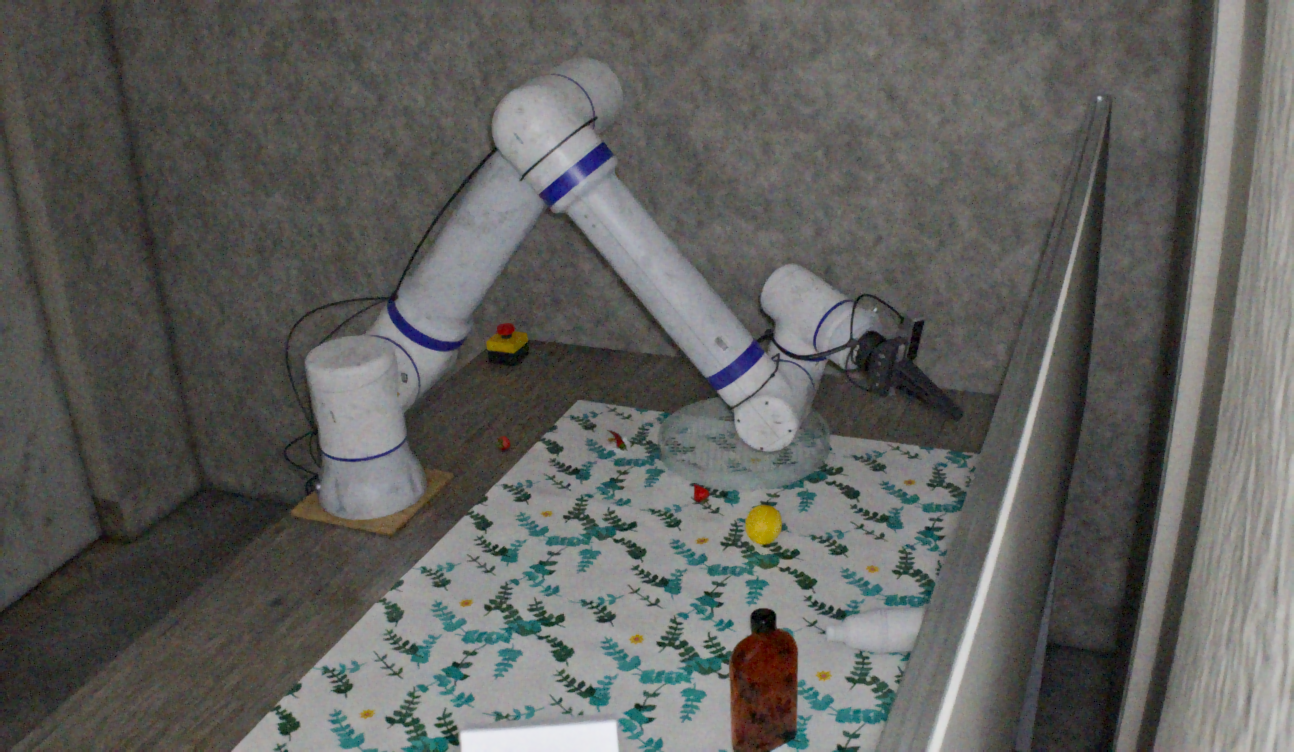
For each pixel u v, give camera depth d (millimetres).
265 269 3674
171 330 3943
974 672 851
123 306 3746
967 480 2219
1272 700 389
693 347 1922
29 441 3597
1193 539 1345
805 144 2886
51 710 3120
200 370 3969
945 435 2376
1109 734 2218
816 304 1985
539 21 2999
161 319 3915
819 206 2940
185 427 4087
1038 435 1153
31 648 3374
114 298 3704
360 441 2140
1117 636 2997
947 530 2076
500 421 2525
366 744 1662
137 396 3854
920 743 715
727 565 2019
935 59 2685
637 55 2945
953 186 2796
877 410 2485
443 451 2421
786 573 1991
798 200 2954
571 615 1915
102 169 3579
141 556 3812
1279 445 474
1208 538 758
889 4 2670
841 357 1959
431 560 2074
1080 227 1519
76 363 3623
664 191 3075
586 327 3333
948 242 2858
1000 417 1077
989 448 1028
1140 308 2747
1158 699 1499
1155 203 2634
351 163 3390
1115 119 2590
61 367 3660
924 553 2017
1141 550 2140
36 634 3436
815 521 2126
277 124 3428
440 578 2024
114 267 3687
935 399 1871
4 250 3415
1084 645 3177
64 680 3239
